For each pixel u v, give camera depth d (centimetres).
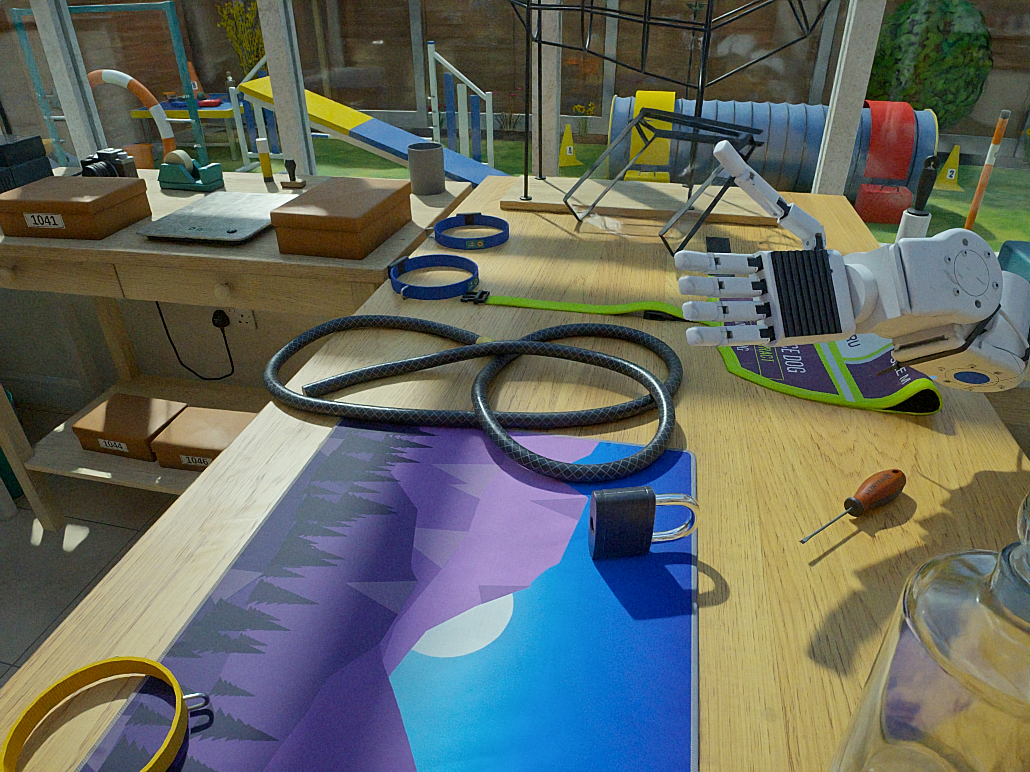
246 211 134.2
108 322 195.6
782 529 56.9
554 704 43.1
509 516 58.2
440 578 52.3
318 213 113.8
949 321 56.5
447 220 123.1
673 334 87.6
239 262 118.1
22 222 128.1
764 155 418.0
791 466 64.1
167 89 637.4
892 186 393.2
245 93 299.8
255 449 67.0
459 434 68.6
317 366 81.0
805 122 411.4
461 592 51.1
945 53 502.8
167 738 39.4
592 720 42.1
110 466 169.4
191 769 39.3
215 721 42.0
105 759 39.6
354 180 131.9
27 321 220.0
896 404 71.1
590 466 61.3
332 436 68.4
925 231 131.4
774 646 46.9
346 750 40.4
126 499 194.3
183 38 649.9
